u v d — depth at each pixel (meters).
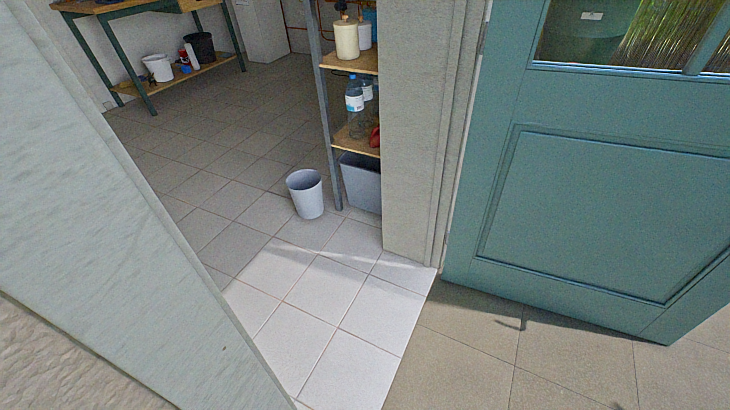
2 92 0.104
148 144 2.598
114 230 0.146
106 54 2.994
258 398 0.306
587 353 1.242
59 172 0.123
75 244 0.134
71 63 2.781
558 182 0.978
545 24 2.475
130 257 0.156
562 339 1.286
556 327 1.323
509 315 1.370
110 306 0.154
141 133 2.742
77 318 0.143
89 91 2.945
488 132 0.953
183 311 0.195
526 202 1.066
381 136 1.209
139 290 0.165
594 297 1.224
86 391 0.168
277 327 1.379
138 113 3.041
